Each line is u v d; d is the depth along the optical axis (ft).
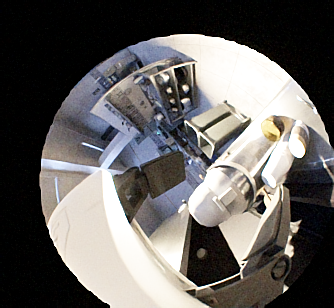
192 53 1.415
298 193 0.605
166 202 12.675
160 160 0.248
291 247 0.577
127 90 2.970
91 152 7.029
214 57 1.294
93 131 8.320
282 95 0.267
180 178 0.321
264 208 1.900
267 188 1.388
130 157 13.171
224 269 1.398
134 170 0.229
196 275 1.666
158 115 5.815
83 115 4.566
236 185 0.835
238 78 1.918
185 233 1.219
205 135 3.736
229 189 0.788
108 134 10.941
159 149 12.717
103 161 6.421
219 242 2.532
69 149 3.415
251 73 1.181
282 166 0.530
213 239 2.909
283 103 0.340
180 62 2.220
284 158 0.525
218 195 0.894
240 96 2.873
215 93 3.930
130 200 0.241
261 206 2.072
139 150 13.083
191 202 1.042
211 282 1.196
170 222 2.741
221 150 9.826
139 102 4.504
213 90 3.793
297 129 0.313
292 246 0.571
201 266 1.945
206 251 2.421
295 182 0.742
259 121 0.880
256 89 1.805
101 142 10.054
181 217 2.365
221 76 2.411
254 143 0.907
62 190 2.090
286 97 0.239
